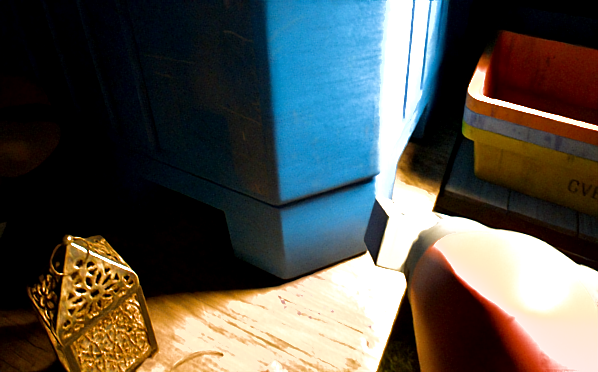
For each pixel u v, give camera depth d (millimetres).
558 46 1259
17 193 995
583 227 991
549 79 1293
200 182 798
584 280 308
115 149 865
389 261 446
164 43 671
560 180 1002
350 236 851
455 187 1078
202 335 748
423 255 374
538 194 1049
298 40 617
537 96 1309
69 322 756
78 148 919
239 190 749
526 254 303
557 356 248
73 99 838
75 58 778
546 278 283
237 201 777
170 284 824
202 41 637
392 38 695
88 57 762
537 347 246
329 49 645
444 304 284
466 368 250
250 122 668
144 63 709
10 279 817
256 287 828
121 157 868
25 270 834
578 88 1269
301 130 685
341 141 730
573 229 984
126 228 928
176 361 711
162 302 794
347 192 797
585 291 295
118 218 949
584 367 256
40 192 1001
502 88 1338
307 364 717
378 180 824
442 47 1155
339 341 751
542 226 1009
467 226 383
